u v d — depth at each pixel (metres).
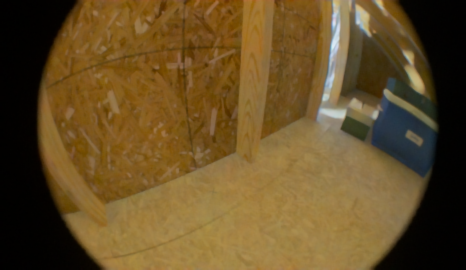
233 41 0.393
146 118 0.323
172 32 0.277
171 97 0.349
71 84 0.154
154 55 0.276
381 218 0.244
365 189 0.388
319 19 0.640
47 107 0.101
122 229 0.241
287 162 0.566
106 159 0.272
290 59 0.605
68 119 0.167
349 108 0.736
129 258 0.169
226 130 0.525
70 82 0.150
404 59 0.931
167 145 0.393
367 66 2.116
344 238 0.243
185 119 0.401
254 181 0.480
